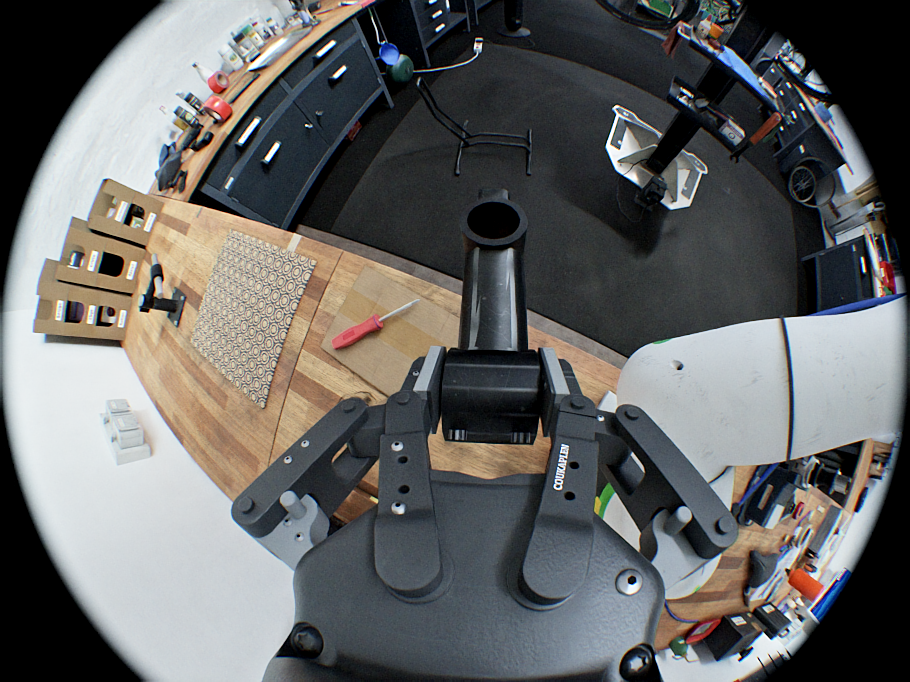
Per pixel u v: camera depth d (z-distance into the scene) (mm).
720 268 1120
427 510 52
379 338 459
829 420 55
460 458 442
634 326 1191
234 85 620
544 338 433
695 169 1121
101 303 454
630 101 1203
